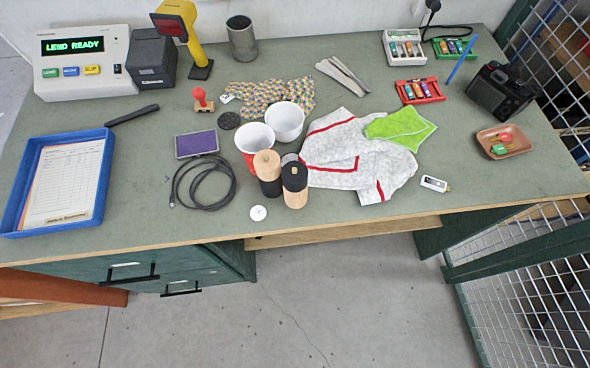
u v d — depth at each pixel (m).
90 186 0.596
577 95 1.076
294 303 1.334
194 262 0.769
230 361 1.226
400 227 1.178
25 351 1.236
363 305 1.333
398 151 0.629
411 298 1.349
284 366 1.219
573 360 1.115
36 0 0.671
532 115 0.705
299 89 0.718
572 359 1.117
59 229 0.546
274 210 0.583
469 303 1.233
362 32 0.848
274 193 0.574
